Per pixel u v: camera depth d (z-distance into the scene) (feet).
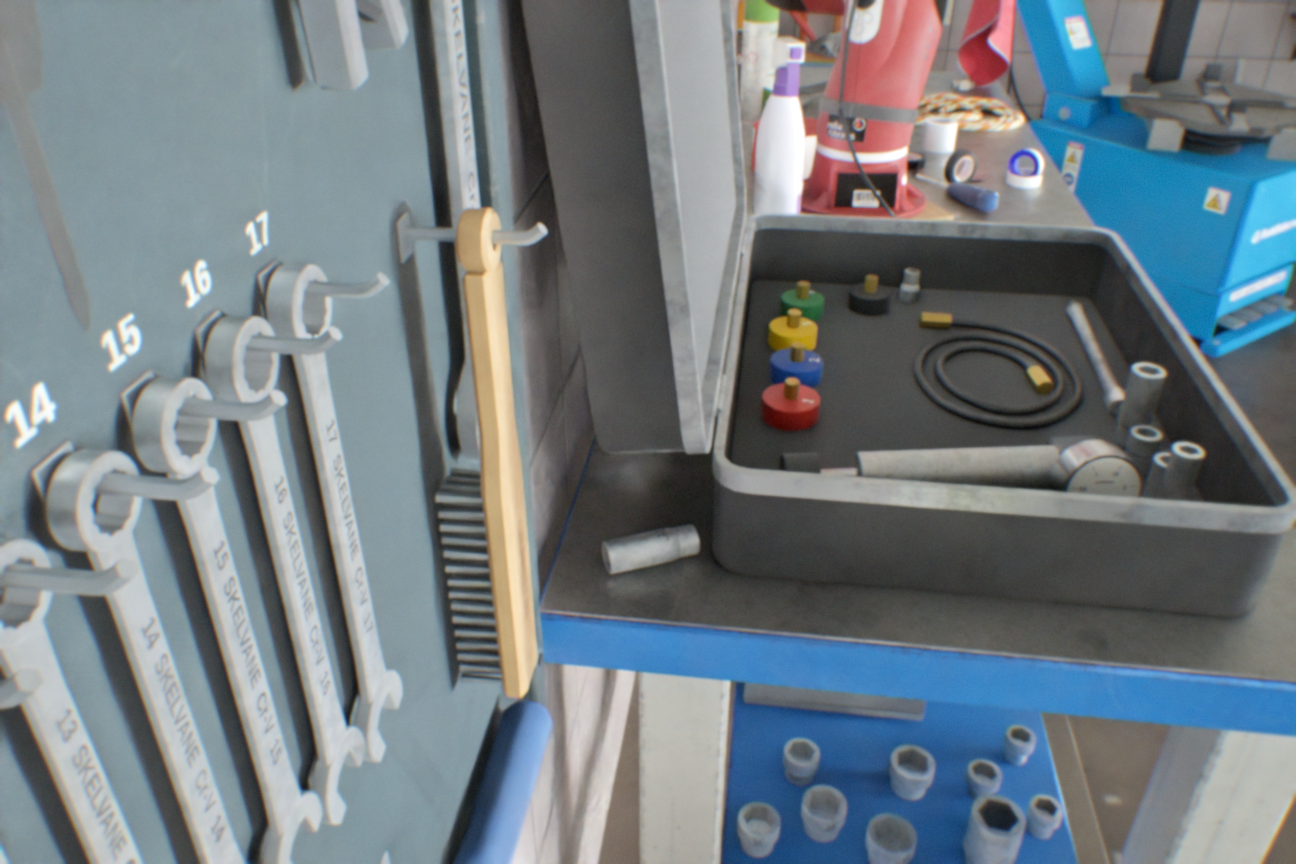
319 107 1.204
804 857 3.642
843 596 2.686
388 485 1.513
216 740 1.071
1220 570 2.533
